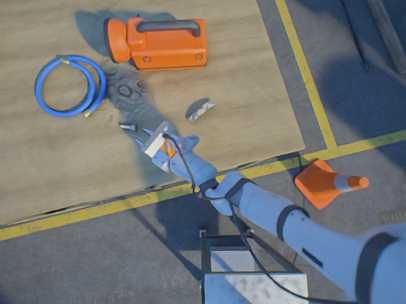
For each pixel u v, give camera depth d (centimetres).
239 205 52.9
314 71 181.4
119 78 79.6
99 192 72.4
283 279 76.0
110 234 157.1
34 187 72.5
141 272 152.9
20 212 71.0
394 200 163.7
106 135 75.9
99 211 159.7
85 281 151.4
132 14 84.3
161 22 65.1
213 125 77.0
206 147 75.6
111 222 158.5
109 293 150.3
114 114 77.2
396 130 173.3
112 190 72.6
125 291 150.6
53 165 73.8
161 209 160.5
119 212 159.8
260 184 164.6
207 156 75.0
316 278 153.6
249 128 76.9
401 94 178.8
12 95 78.0
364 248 27.1
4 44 81.4
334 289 152.5
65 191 72.4
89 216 159.0
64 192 72.3
